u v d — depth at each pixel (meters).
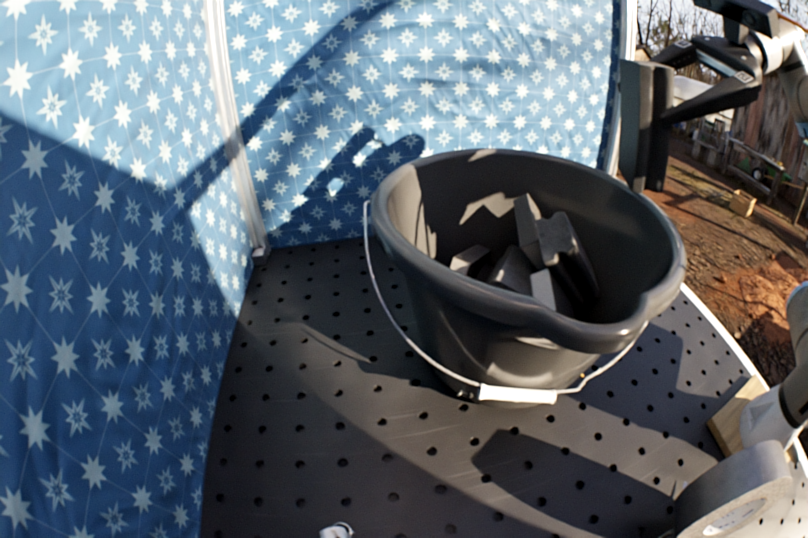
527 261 0.416
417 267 0.224
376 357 0.445
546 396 0.277
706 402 0.287
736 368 0.311
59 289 0.137
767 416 0.168
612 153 0.646
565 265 0.336
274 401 0.377
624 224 0.346
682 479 0.211
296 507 0.258
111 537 0.089
